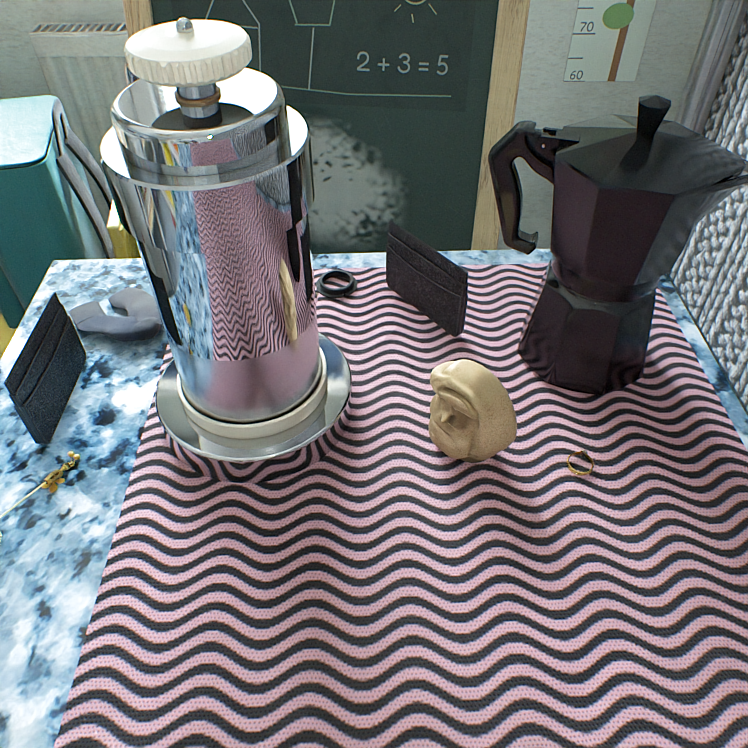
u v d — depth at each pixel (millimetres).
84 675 376
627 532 438
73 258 1159
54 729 357
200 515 450
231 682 372
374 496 460
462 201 990
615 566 420
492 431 437
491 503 455
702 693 366
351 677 373
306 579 416
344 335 579
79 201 1127
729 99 524
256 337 402
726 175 406
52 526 446
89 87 1389
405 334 579
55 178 1073
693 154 414
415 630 392
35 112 1147
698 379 537
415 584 413
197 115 326
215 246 345
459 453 460
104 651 385
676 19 1378
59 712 363
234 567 422
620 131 427
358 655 382
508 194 473
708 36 521
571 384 523
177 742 351
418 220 1015
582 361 507
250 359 413
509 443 447
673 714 358
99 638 391
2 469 481
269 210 344
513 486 465
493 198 975
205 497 460
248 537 438
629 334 493
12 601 409
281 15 895
